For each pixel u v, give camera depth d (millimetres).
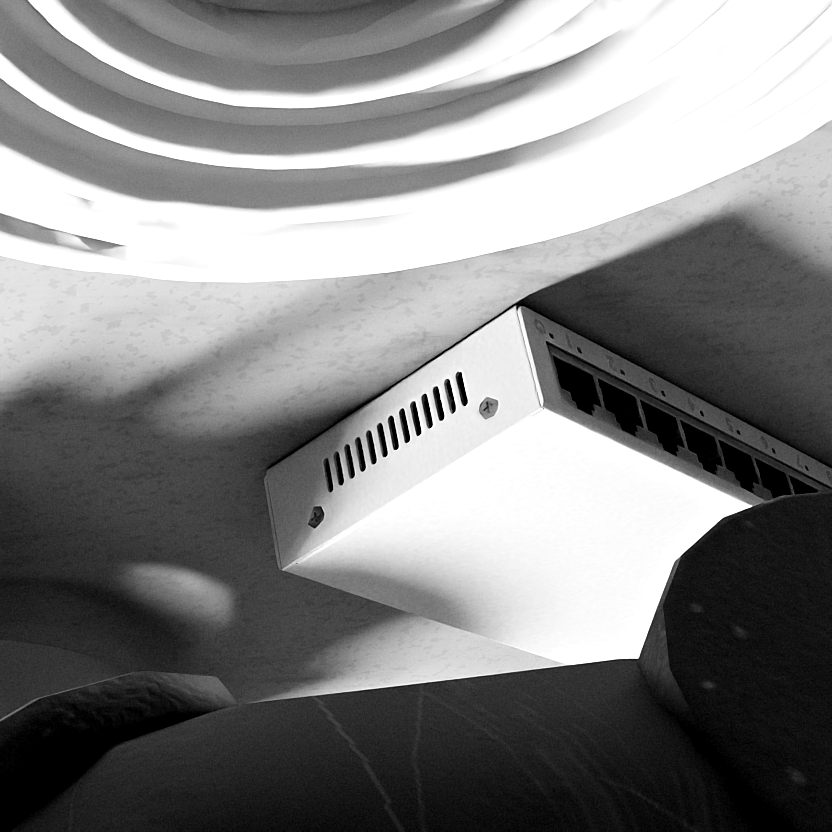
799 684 54
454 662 508
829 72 245
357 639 487
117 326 362
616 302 384
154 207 244
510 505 393
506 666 516
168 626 464
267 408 393
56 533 420
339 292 365
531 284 374
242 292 360
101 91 230
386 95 240
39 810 51
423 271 364
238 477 413
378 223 257
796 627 56
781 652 55
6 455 391
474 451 374
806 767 51
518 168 251
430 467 379
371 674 505
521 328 374
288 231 255
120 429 391
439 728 51
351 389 393
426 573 411
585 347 388
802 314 399
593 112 247
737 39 239
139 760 50
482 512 394
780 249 378
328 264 267
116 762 51
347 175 250
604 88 242
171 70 228
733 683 53
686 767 51
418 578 413
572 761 50
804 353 412
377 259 268
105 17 220
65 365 369
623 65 239
